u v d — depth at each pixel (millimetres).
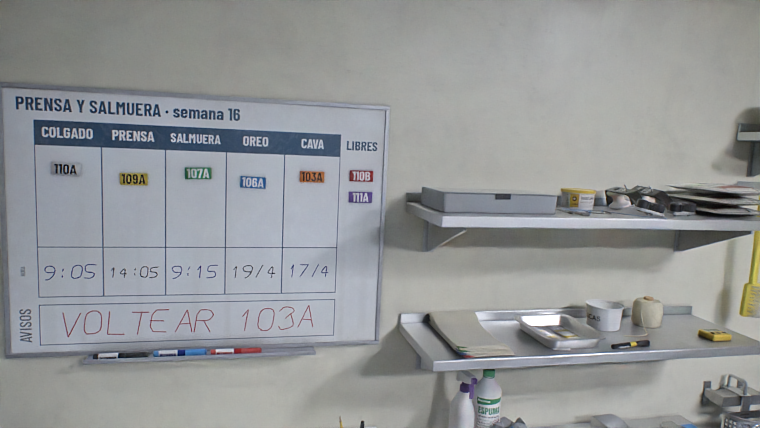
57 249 1530
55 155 1499
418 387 1851
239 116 1594
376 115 1684
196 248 1614
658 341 1731
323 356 1762
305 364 1752
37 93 1470
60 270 1539
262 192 1636
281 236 1665
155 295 1605
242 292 1661
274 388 1739
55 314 1550
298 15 1612
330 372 1774
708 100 1963
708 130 1979
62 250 1533
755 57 1985
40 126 1482
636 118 1907
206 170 1588
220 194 1610
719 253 2059
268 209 1646
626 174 1926
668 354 1660
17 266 1513
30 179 1493
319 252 1698
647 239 1980
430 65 1719
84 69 1504
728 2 1931
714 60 1948
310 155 1654
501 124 1798
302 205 1668
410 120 1727
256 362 1715
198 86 1575
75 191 1522
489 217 1471
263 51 1602
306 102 1628
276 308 1690
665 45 1896
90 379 1610
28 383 1573
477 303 1860
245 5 1575
